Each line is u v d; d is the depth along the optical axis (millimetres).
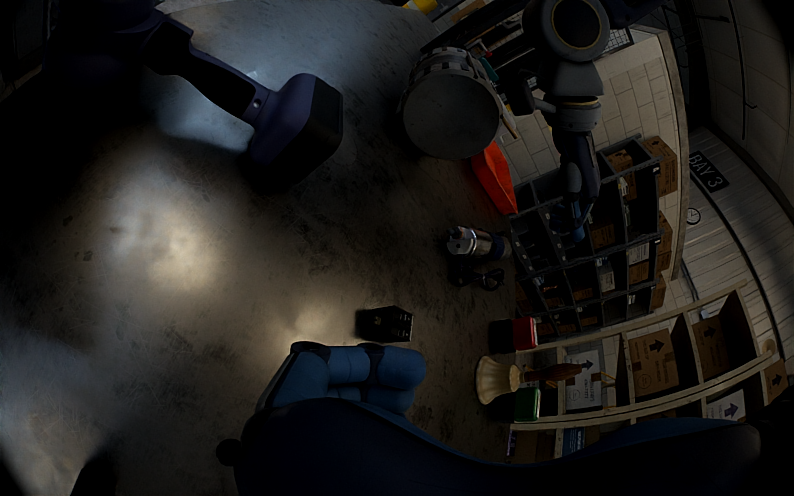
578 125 188
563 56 152
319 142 173
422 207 384
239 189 182
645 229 2113
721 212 2031
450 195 480
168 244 131
